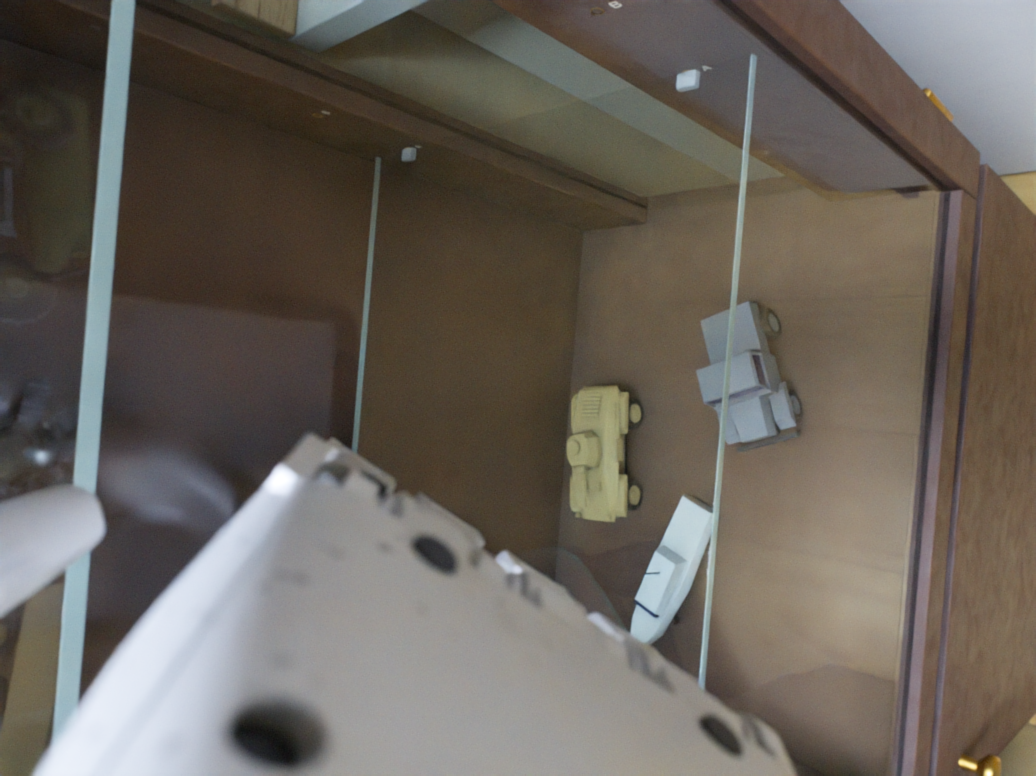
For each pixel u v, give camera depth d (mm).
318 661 54
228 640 54
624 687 84
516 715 64
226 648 53
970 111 749
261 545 68
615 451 734
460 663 65
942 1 561
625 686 84
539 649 78
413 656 61
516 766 58
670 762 74
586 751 66
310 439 95
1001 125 776
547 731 64
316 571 64
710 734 87
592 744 67
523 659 73
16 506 102
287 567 64
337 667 54
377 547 75
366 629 61
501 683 66
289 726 50
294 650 54
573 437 741
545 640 81
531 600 95
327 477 96
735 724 106
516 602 86
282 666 52
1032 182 975
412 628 65
